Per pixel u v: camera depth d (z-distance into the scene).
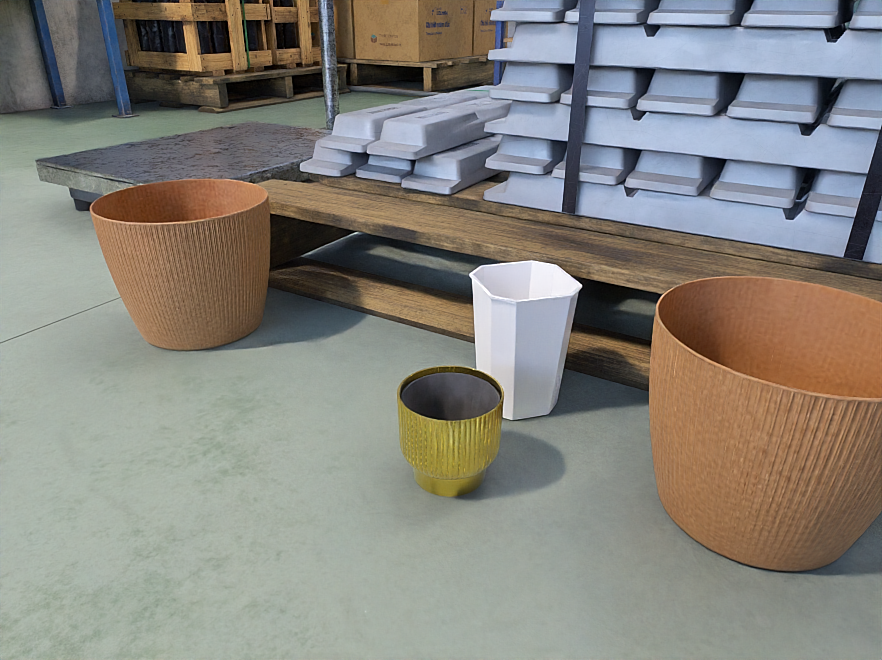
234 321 0.835
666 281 0.694
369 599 0.487
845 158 0.718
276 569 0.512
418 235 0.838
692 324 0.606
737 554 0.515
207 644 0.452
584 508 0.577
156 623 0.467
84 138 2.125
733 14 0.735
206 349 0.837
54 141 2.075
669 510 0.561
